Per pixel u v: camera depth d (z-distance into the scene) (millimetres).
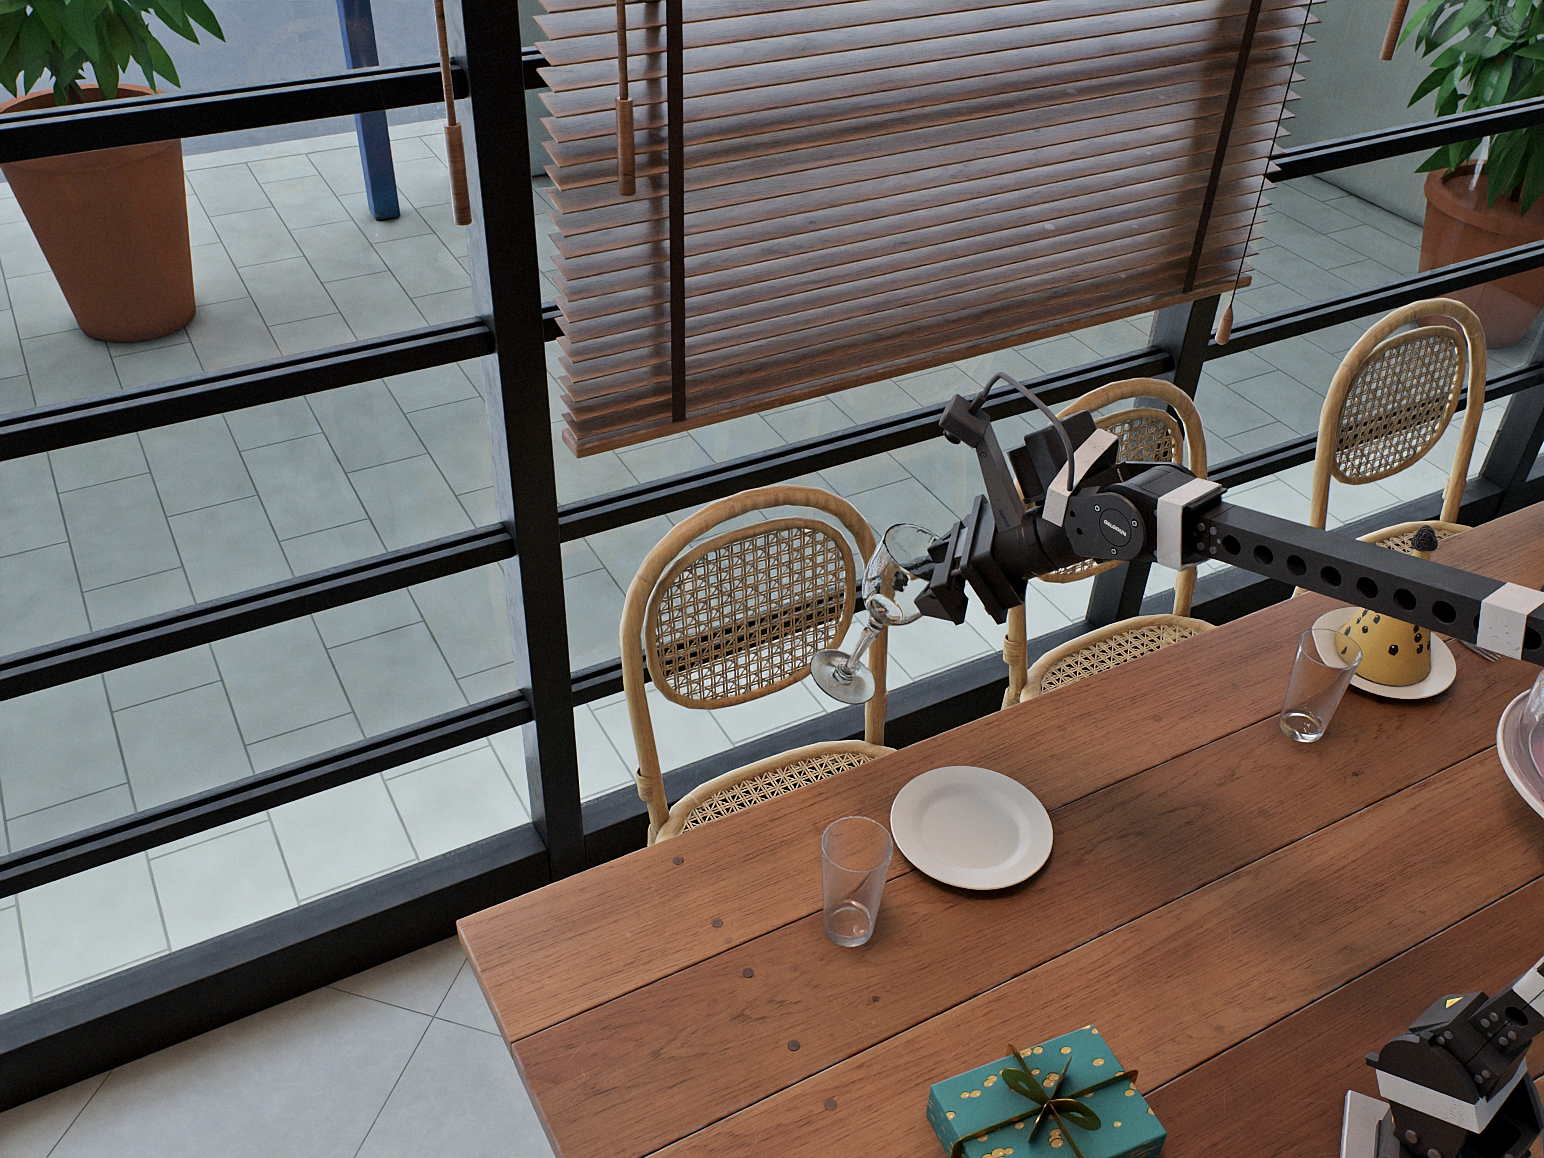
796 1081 1186
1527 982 945
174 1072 1990
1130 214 1890
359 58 4012
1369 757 1520
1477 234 3667
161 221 3505
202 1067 1998
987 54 1663
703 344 1664
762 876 1360
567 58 1377
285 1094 1969
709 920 1315
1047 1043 1171
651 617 1687
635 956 1280
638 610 1657
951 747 1510
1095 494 1067
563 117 1401
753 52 1487
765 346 1717
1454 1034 993
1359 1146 1142
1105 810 1445
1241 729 1552
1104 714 1560
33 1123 1922
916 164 1665
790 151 1555
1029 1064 1154
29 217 3436
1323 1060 1218
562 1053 1198
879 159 1663
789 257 1678
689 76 1486
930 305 1819
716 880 1354
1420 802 1469
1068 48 1700
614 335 1615
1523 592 870
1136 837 1416
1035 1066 1153
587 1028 1219
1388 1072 1045
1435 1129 1028
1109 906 1345
